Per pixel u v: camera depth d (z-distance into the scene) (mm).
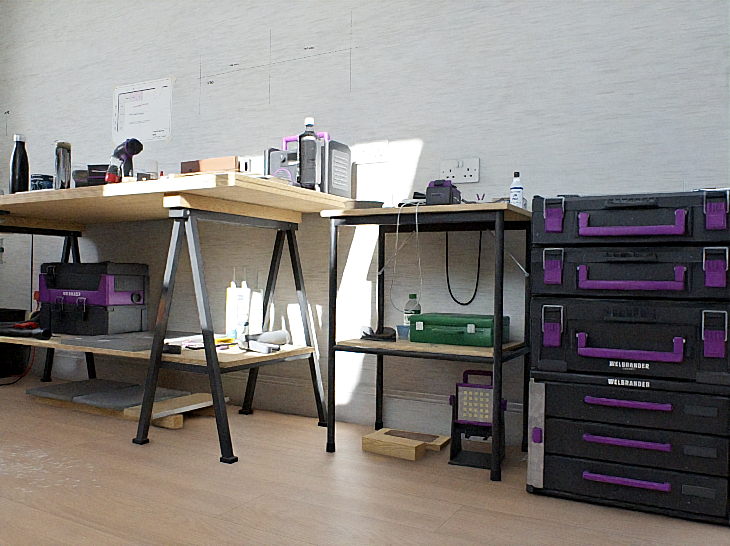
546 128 2057
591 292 1544
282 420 2420
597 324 1530
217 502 1532
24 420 2331
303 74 2537
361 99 2403
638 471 1483
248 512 1471
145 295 2684
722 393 1401
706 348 1406
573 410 1559
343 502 1548
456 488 1662
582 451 1547
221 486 1650
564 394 1570
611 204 1502
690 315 1435
